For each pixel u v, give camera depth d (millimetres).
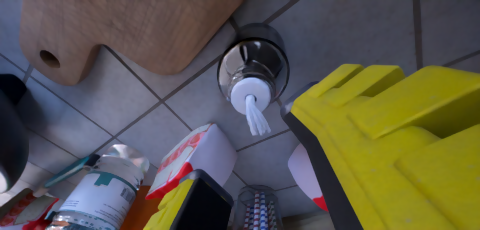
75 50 156
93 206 200
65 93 212
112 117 228
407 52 141
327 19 133
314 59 152
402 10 124
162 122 223
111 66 181
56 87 207
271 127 207
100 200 206
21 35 153
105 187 216
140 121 227
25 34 152
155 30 137
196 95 191
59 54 160
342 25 134
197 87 184
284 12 133
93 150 282
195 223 59
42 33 149
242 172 271
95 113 227
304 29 139
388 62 147
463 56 138
